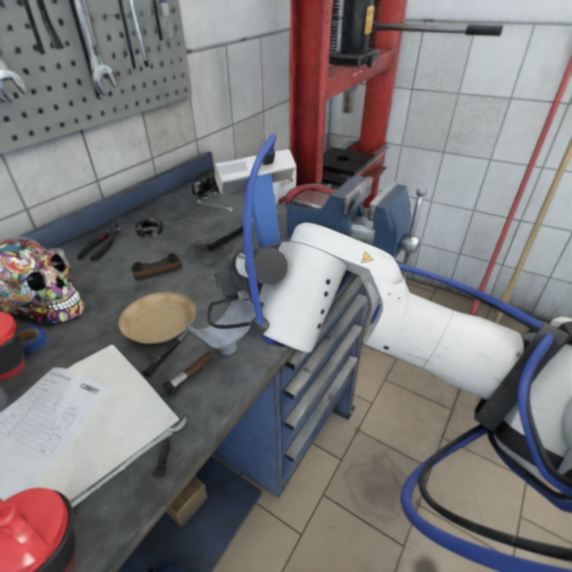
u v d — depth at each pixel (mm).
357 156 1689
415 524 229
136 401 651
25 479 576
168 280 935
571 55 1498
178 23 1165
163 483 567
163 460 581
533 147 1738
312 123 1348
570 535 1329
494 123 1767
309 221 968
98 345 776
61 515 447
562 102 1615
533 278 2015
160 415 640
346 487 1446
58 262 830
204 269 967
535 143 1727
